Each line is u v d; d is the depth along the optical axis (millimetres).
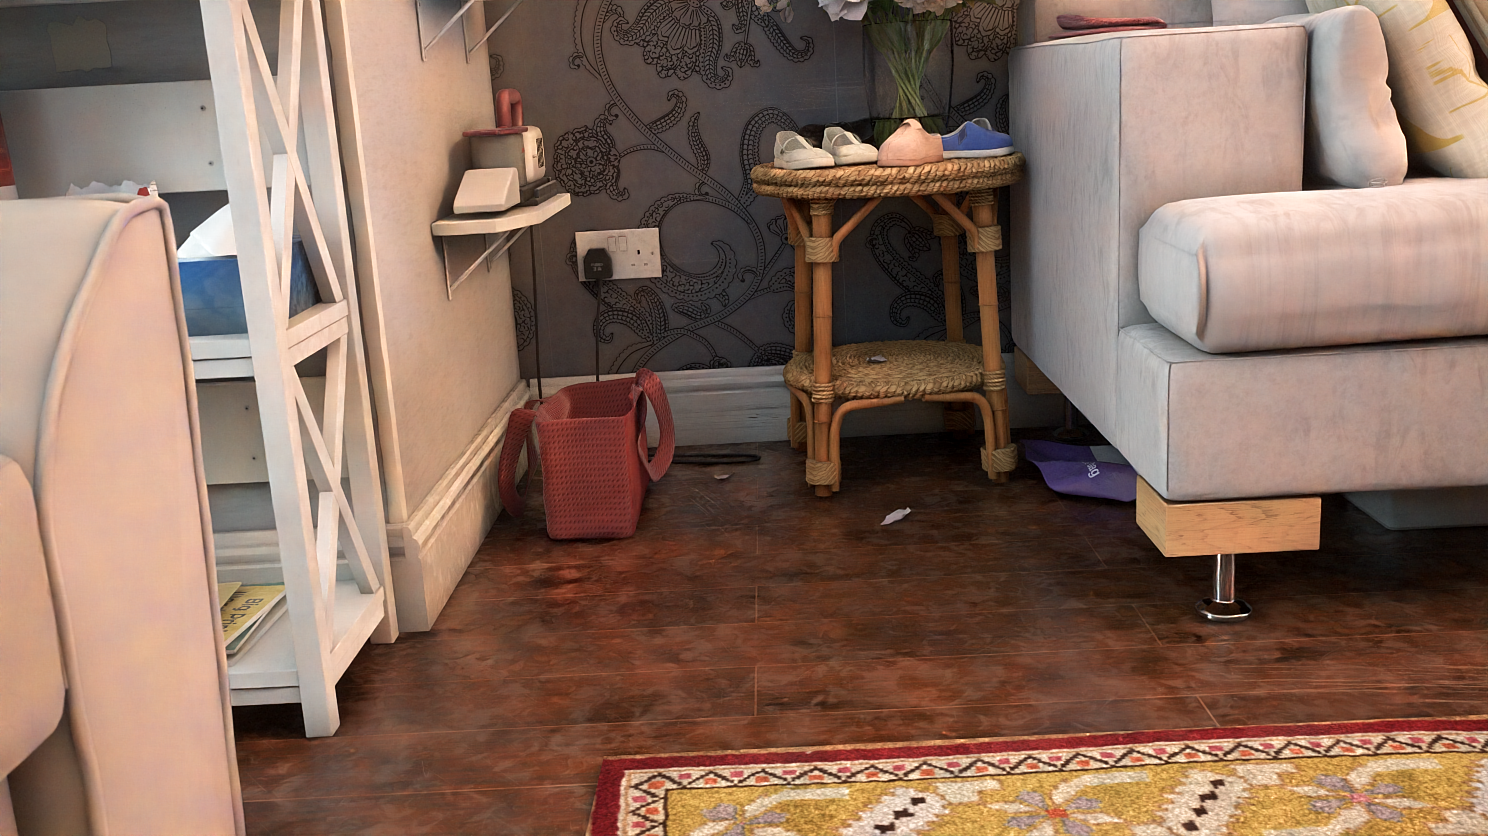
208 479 1651
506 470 2076
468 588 1865
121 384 764
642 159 2431
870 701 1460
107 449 744
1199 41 1623
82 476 719
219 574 1709
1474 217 1443
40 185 1570
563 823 1253
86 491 721
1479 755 1263
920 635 1622
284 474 1384
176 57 1581
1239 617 1603
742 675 1542
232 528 1713
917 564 1856
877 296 2485
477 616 1762
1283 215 1459
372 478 1641
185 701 808
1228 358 1496
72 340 717
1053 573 1795
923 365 2205
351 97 1589
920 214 2450
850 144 2249
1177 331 1547
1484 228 1442
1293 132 1646
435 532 1793
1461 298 1452
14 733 627
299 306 1503
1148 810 1202
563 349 2512
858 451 2427
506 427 2275
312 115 1542
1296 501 1537
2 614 620
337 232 1572
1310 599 1663
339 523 1555
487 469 2115
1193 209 1535
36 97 1548
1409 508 1905
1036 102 2107
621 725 1438
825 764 1314
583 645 1651
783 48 2385
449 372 1980
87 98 1547
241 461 1645
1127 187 1663
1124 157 1656
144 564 770
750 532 2027
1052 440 2425
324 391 1624
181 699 803
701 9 2371
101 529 731
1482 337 1510
